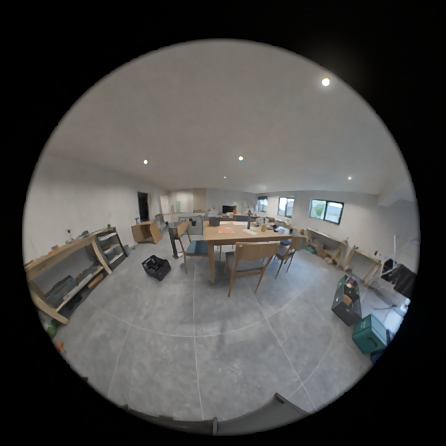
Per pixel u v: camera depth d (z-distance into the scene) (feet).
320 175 2.243
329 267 2.770
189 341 0.954
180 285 3.066
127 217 4.737
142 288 2.185
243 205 19.053
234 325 1.587
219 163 5.713
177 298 2.388
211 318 1.836
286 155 2.522
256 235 2.883
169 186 11.455
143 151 1.789
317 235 5.601
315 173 2.454
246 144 2.738
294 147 1.571
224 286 3.311
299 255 5.327
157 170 4.853
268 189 12.259
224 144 2.975
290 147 1.723
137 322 0.822
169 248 6.163
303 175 3.658
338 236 2.810
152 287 2.472
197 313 1.959
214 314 1.997
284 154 2.519
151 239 6.667
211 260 2.814
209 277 3.812
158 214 11.400
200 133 1.924
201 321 1.684
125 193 3.775
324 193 3.651
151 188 8.233
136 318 0.921
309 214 6.691
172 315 1.643
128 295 1.501
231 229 3.439
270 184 9.366
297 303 1.746
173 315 1.656
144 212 14.282
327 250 3.742
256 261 2.876
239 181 11.025
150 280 2.794
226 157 4.605
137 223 5.980
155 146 1.899
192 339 1.035
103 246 1.945
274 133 1.312
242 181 10.824
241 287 3.230
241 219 8.990
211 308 2.229
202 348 0.818
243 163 5.321
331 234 3.669
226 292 2.989
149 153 2.227
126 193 3.908
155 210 10.698
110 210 2.491
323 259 3.954
